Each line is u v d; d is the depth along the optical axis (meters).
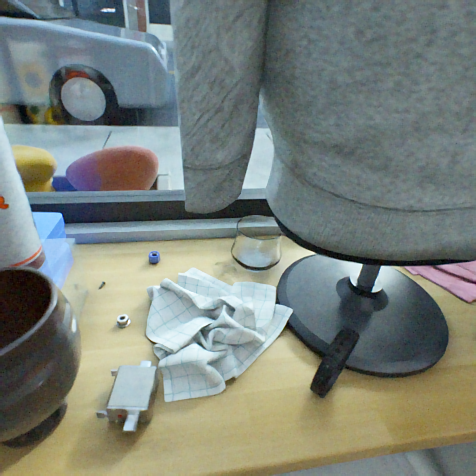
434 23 0.213
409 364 0.422
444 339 0.463
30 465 0.317
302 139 0.302
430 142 0.254
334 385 0.408
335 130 0.271
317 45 0.246
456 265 0.619
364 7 0.218
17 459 0.321
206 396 0.385
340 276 0.544
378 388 0.409
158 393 0.384
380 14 0.217
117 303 0.497
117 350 0.429
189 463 0.326
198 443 0.342
